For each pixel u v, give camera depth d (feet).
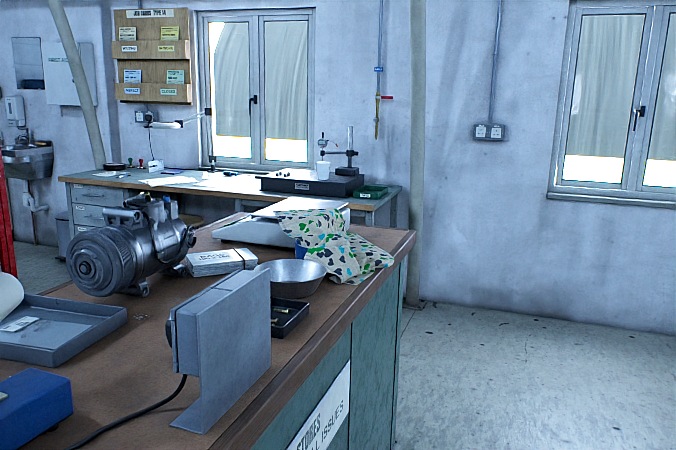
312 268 4.234
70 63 12.625
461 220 11.694
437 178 11.665
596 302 11.149
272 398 2.691
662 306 10.752
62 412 2.402
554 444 7.404
